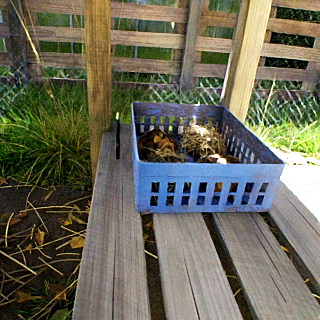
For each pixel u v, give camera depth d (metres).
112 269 0.435
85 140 1.264
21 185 1.049
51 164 1.199
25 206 0.956
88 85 0.848
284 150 1.550
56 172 1.151
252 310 0.402
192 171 0.524
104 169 0.705
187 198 0.621
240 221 0.565
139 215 0.555
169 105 0.865
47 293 0.667
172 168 0.515
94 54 0.808
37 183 1.085
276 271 0.458
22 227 0.865
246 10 0.813
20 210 0.936
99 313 0.370
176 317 0.374
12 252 0.775
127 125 0.996
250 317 0.660
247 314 0.667
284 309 0.396
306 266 0.476
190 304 0.393
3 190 1.026
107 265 0.441
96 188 0.627
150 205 0.579
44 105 1.787
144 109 0.861
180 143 0.842
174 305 0.389
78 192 1.053
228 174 0.538
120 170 0.707
